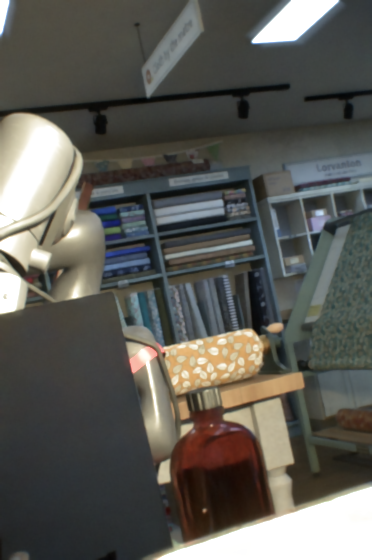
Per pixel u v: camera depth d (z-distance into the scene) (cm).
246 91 490.3
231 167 576.5
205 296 563.4
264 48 421.9
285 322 597.6
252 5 357.4
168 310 550.2
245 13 365.4
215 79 459.5
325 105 583.1
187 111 517.7
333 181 616.3
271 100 535.1
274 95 523.6
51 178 63.3
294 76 488.2
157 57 331.7
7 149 62.0
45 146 63.0
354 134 658.6
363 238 421.4
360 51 464.6
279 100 539.7
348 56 469.6
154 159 587.7
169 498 456.2
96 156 574.9
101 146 564.0
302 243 609.7
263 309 578.4
